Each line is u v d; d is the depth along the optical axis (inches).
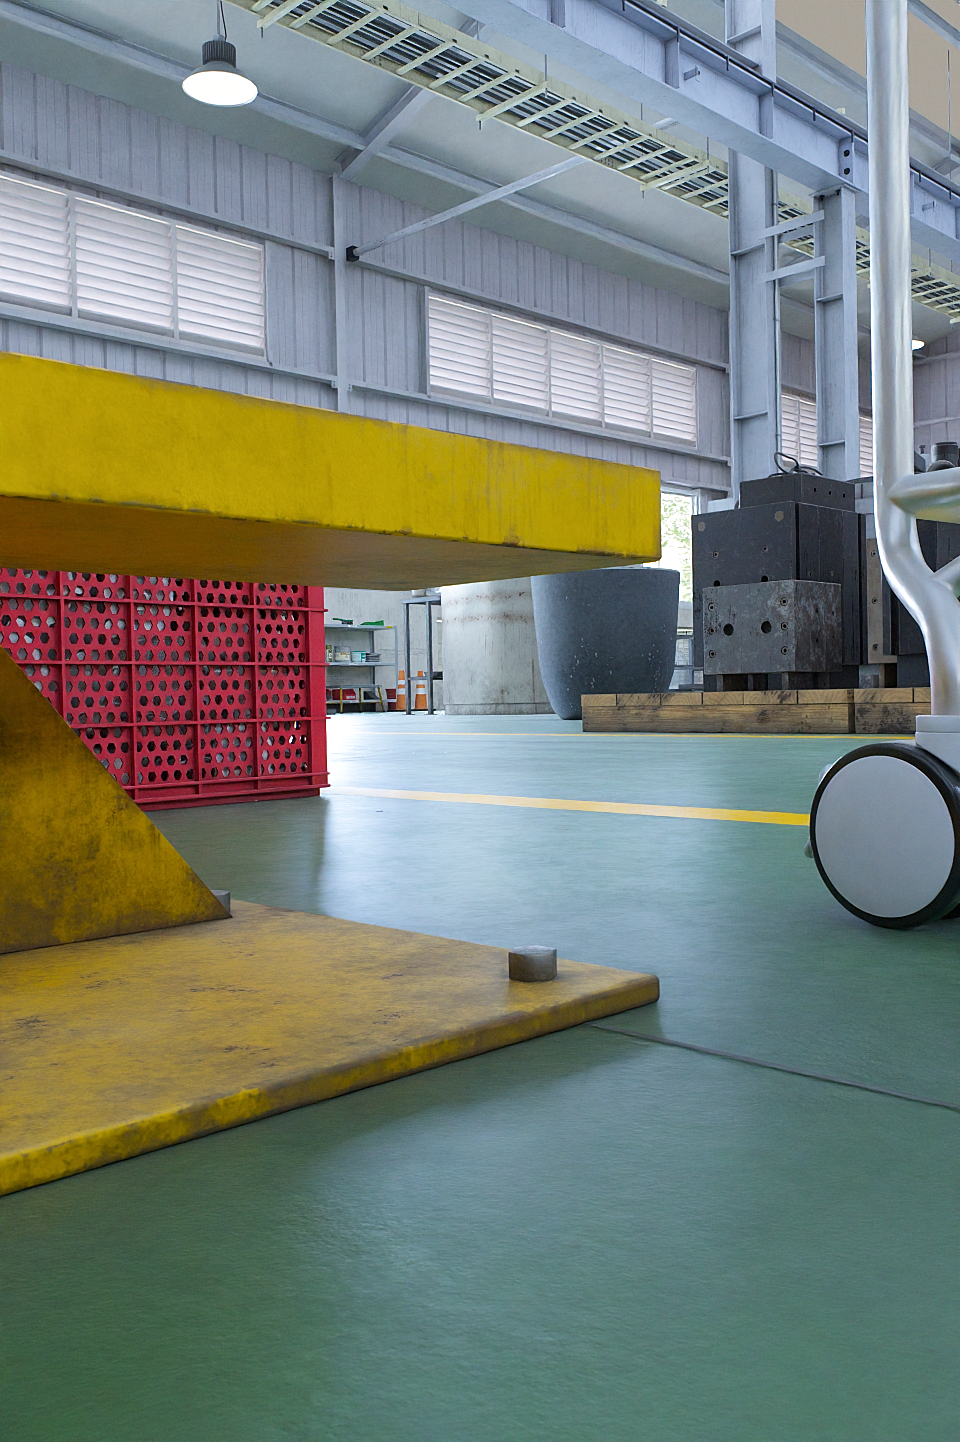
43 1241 12.45
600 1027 19.95
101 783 26.03
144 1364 10.09
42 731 25.15
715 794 65.70
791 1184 13.51
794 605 160.91
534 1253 11.96
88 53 472.82
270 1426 9.19
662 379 739.31
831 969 23.89
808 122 375.86
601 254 692.69
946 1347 10.10
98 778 25.99
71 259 480.98
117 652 61.20
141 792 62.12
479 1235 12.38
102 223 491.66
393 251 599.53
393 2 315.34
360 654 554.74
